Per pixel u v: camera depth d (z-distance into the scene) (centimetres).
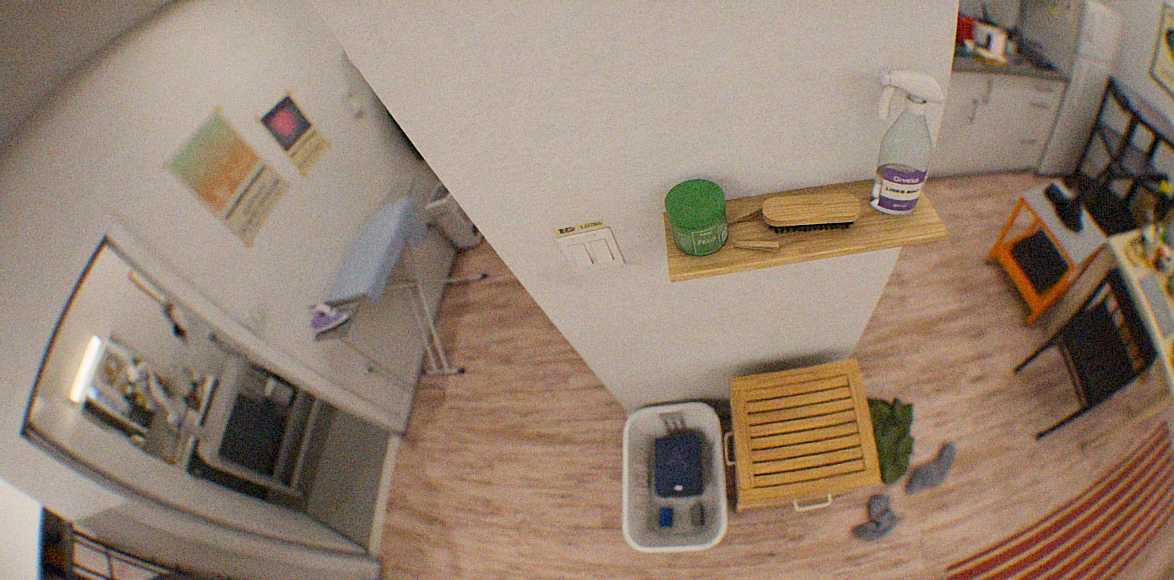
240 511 127.8
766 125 51.5
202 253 112.0
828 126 49.4
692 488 138.2
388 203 211.2
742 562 122.6
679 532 139.3
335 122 191.9
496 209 71.1
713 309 94.6
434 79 48.7
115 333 145.2
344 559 147.8
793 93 46.1
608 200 67.8
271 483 192.0
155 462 106.3
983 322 125.6
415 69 47.0
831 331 100.6
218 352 246.7
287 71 152.7
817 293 85.7
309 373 161.8
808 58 41.0
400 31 41.7
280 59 146.4
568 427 186.4
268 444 244.5
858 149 51.5
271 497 226.9
